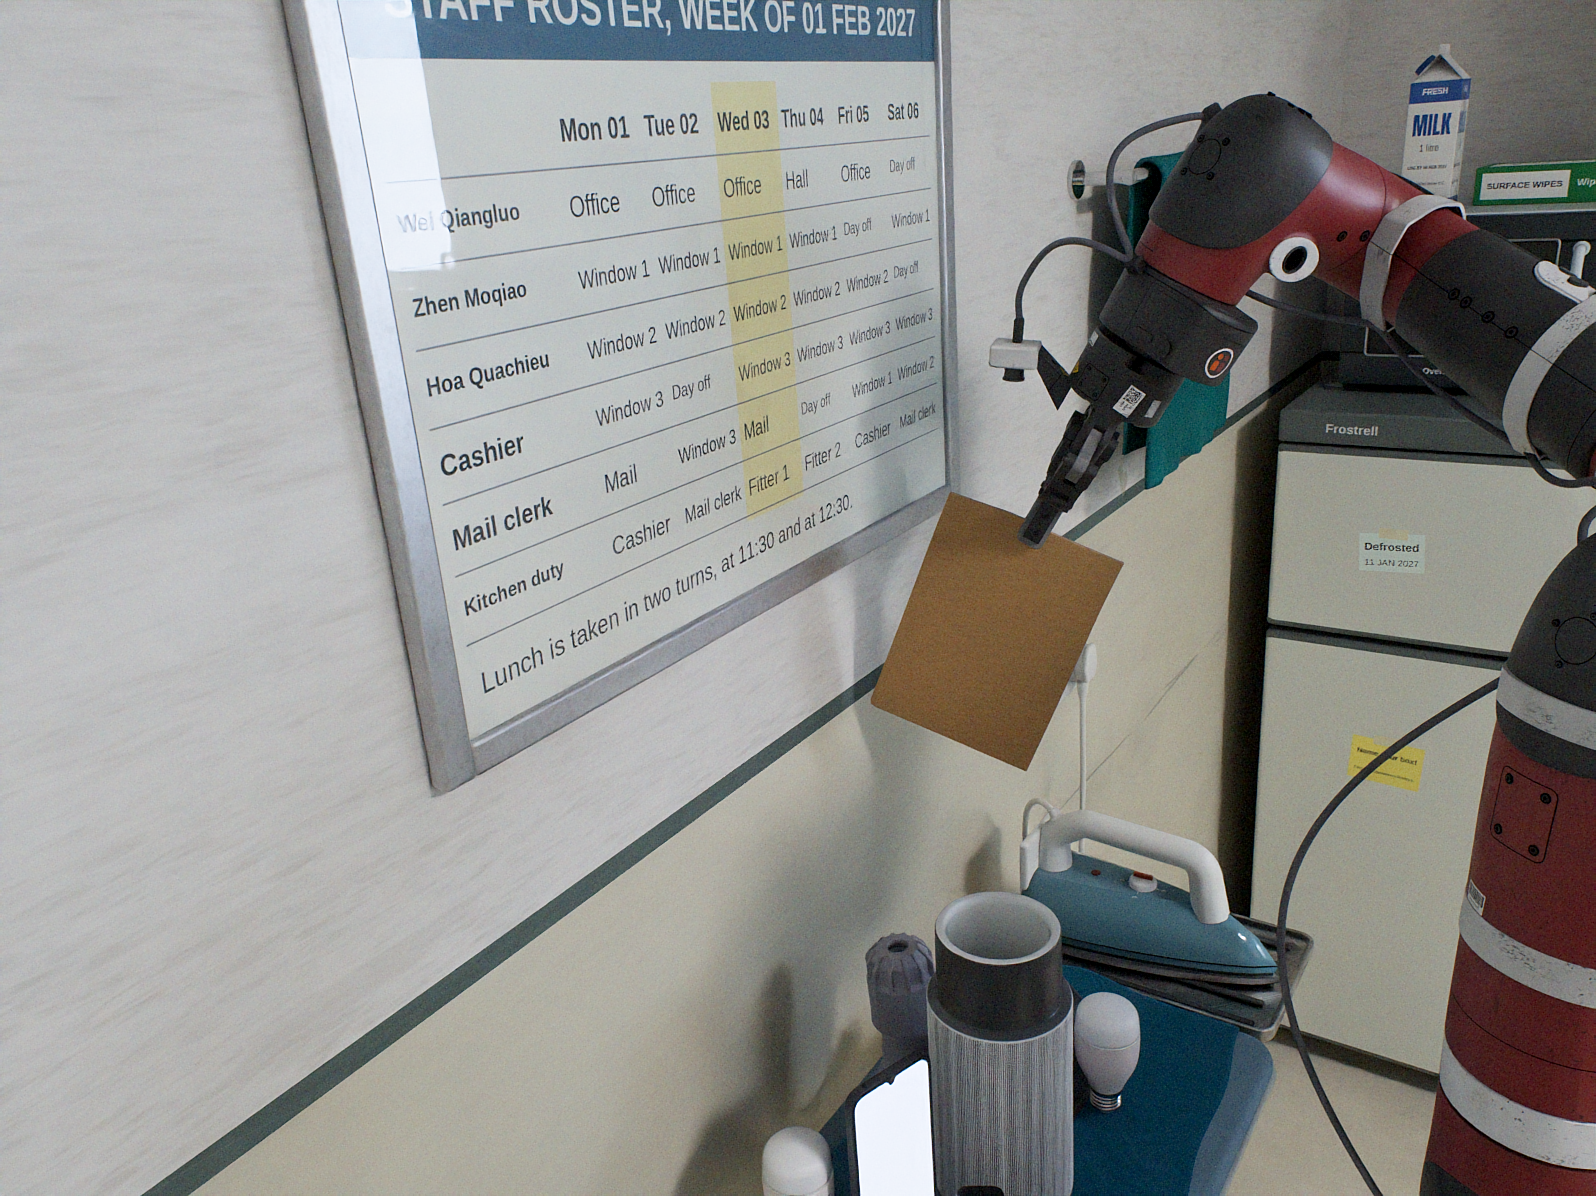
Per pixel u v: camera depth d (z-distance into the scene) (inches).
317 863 26.87
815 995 45.42
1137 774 73.28
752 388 36.59
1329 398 79.24
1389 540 76.41
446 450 27.65
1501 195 77.44
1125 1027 41.49
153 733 23.48
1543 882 26.15
